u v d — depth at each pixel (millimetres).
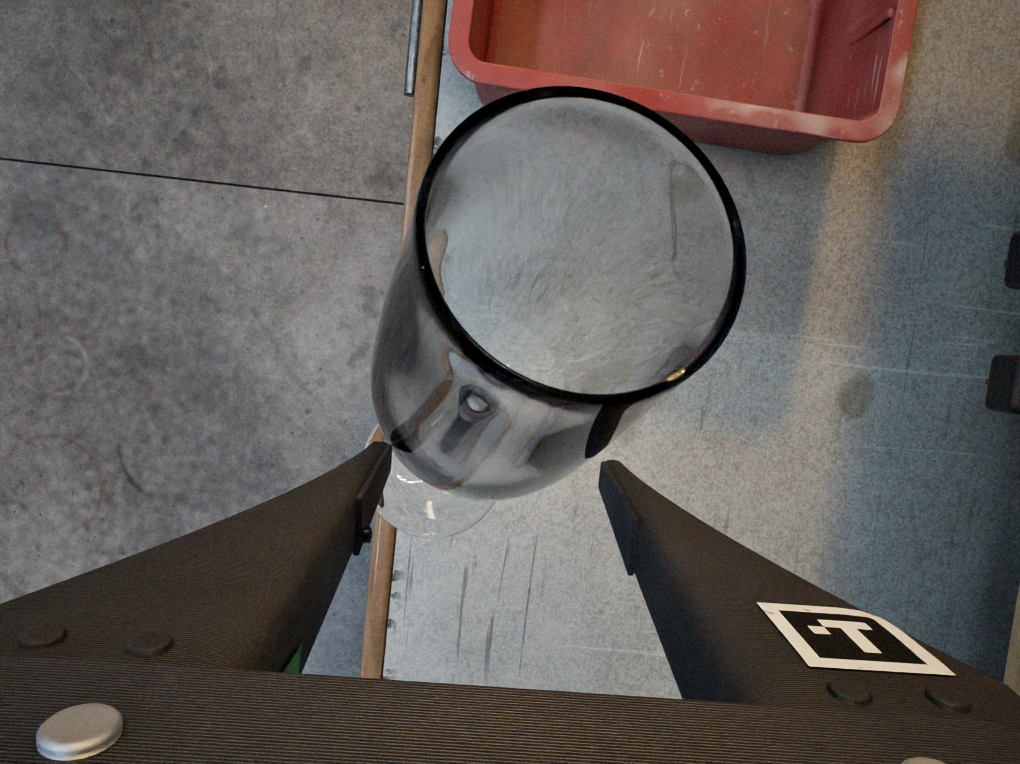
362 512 143
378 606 595
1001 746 67
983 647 613
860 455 597
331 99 1452
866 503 600
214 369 1487
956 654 613
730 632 100
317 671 1543
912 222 583
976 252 587
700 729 65
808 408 593
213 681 66
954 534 605
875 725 68
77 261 1462
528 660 602
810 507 599
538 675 604
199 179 1457
